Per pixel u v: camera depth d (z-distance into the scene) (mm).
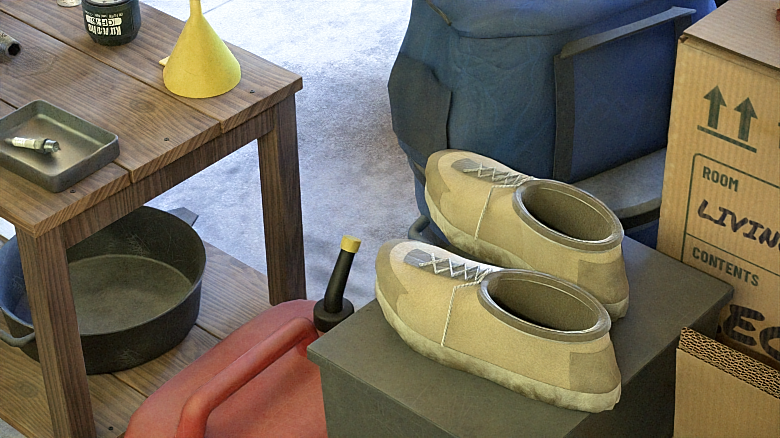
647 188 1960
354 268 2638
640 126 1963
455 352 1563
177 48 2029
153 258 2372
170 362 2194
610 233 1627
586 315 1528
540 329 1485
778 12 1654
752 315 1729
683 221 1735
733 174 1657
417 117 1930
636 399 1612
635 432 1649
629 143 1967
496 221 1674
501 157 1877
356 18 3330
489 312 1514
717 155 1660
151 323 2141
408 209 2772
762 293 1704
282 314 2093
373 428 1608
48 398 2008
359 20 3323
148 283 2329
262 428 1916
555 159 1899
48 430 2088
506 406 1536
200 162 2003
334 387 1620
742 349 1763
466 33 1816
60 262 1878
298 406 1946
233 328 2251
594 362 1492
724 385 1515
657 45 1922
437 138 1902
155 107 2014
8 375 2177
